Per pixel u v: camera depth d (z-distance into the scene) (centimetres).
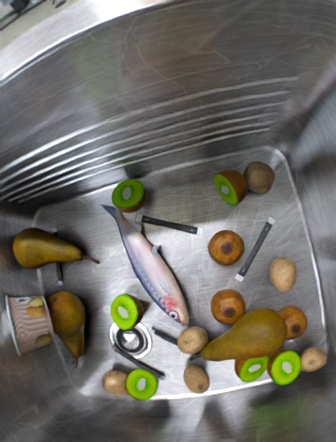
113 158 27.1
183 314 27.6
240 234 32.0
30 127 16.1
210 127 23.3
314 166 25.3
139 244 30.8
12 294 26.1
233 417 21.2
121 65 13.5
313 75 17.2
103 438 18.0
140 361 29.9
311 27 12.0
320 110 20.3
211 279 31.3
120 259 33.0
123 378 27.3
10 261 27.9
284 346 28.3
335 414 15.5
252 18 11.4
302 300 29.3
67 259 30.4
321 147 22.6
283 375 23.2
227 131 25.4
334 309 25.5
